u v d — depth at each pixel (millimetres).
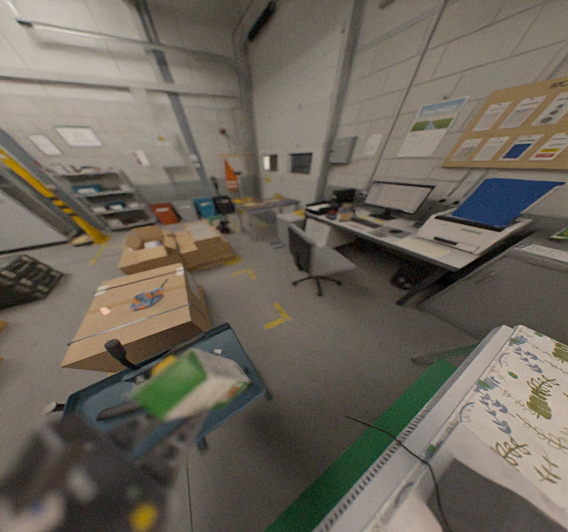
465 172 1238
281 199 2758
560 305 813
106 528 117
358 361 1105
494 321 1056
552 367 493
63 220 2989
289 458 762
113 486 140
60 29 1836
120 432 190
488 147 1081
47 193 2271
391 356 1124
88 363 792
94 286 1881
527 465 344
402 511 301
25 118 2180
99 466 153
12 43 1829
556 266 770
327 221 1728
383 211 1887
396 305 1492
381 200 1666
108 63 2166
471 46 997
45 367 1146
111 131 2579
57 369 1131
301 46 1843
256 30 2129
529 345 549
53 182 2682
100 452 165
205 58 2485
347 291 1665
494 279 970
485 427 393
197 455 780
